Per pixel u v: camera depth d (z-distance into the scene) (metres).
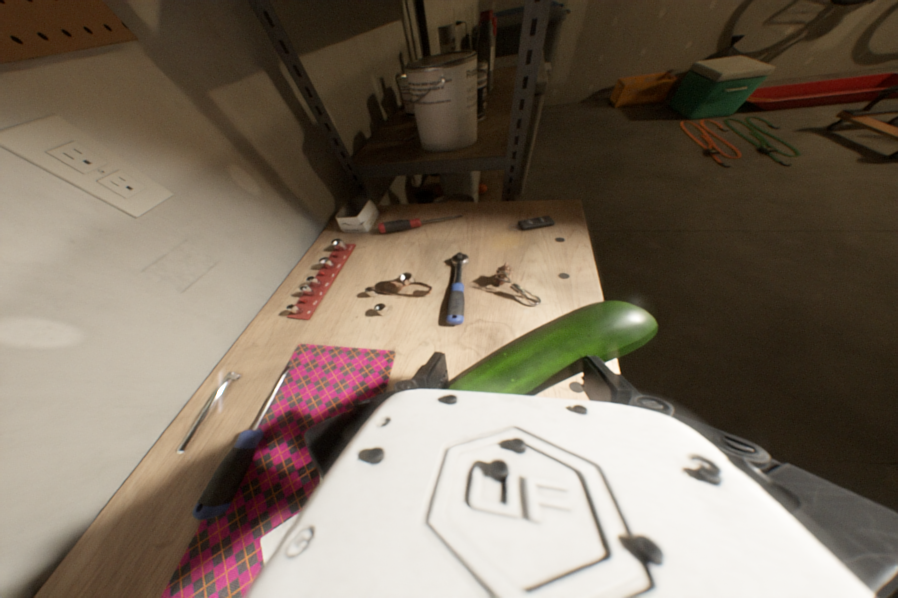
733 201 1.594
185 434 0.345
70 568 0.269
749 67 2.036
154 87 0.323
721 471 0.053
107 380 0.313
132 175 0.310
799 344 1.016
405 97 0.802
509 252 0.476
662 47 2.561
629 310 0.140
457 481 0.055
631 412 0.073
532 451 0.062
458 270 0.446
